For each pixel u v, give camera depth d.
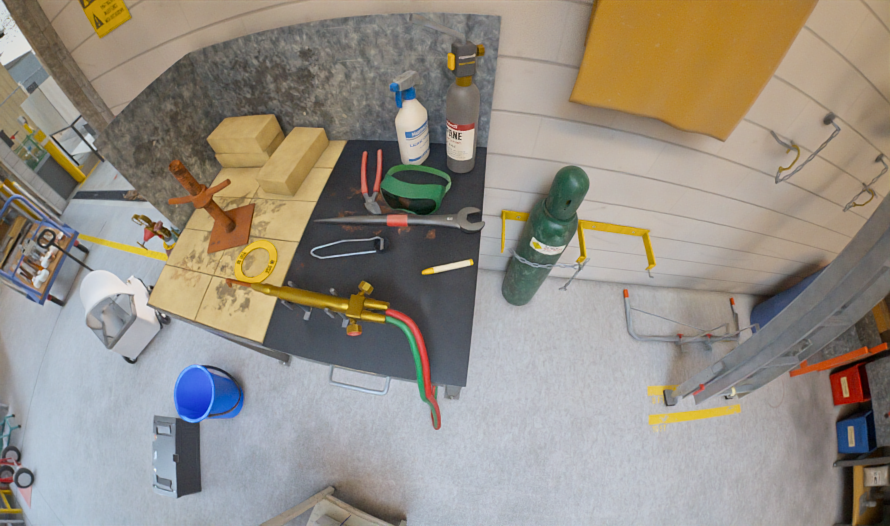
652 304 1.437
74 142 3.070
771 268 1.126
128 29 0.467
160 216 1.831
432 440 1.141
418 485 1.036
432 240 0.663
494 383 1.269
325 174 0.781
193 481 0.894
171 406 1.123
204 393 1.127
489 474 1.058
